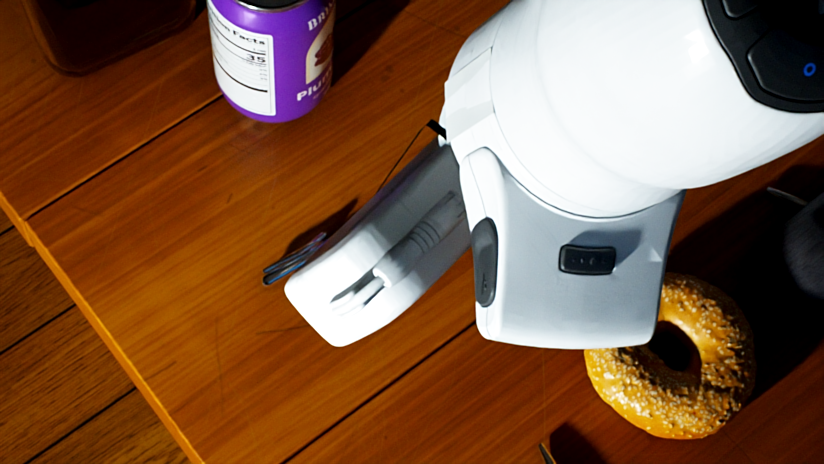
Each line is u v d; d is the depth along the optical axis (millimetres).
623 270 520
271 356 766
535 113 474
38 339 1531
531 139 481
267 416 754
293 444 749
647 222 520
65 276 776
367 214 587
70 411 1504
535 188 500
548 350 778
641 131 423
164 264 782
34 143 804
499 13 513
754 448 765
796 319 794
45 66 822
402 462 750
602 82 422
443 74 837
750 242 810
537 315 512
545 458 749
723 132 405
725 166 429
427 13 852
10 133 805
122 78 822
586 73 428
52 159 801
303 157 811
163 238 787
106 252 782
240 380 760
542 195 502
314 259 583
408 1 854
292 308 777
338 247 556
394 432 755
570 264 511
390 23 848
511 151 493
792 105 393
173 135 811
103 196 794
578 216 509
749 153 417
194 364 762
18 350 1525
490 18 527
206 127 814
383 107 827
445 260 557
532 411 765
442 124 577
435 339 776
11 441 1489
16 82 817
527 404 766
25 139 804
